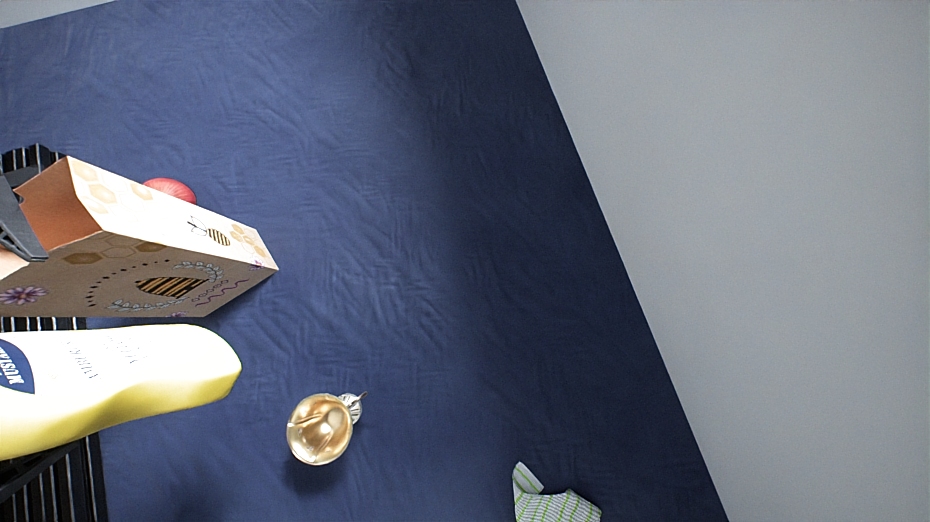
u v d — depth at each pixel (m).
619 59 0.392
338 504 0.469
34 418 0.156
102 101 0.576
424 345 0.511
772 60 0.233
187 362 0.236
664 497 0.478
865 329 0.229
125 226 0.306
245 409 0.489
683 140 0.335
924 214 0.183
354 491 0.472
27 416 0.154
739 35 0.250
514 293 0.528
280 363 0.502
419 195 0.555
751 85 0.253
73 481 0.436
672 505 0.476
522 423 0.493
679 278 0.411
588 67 0.461
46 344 0.185
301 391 0.495
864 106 0.193
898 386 0.221
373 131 0.575
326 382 0.498
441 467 0.480
